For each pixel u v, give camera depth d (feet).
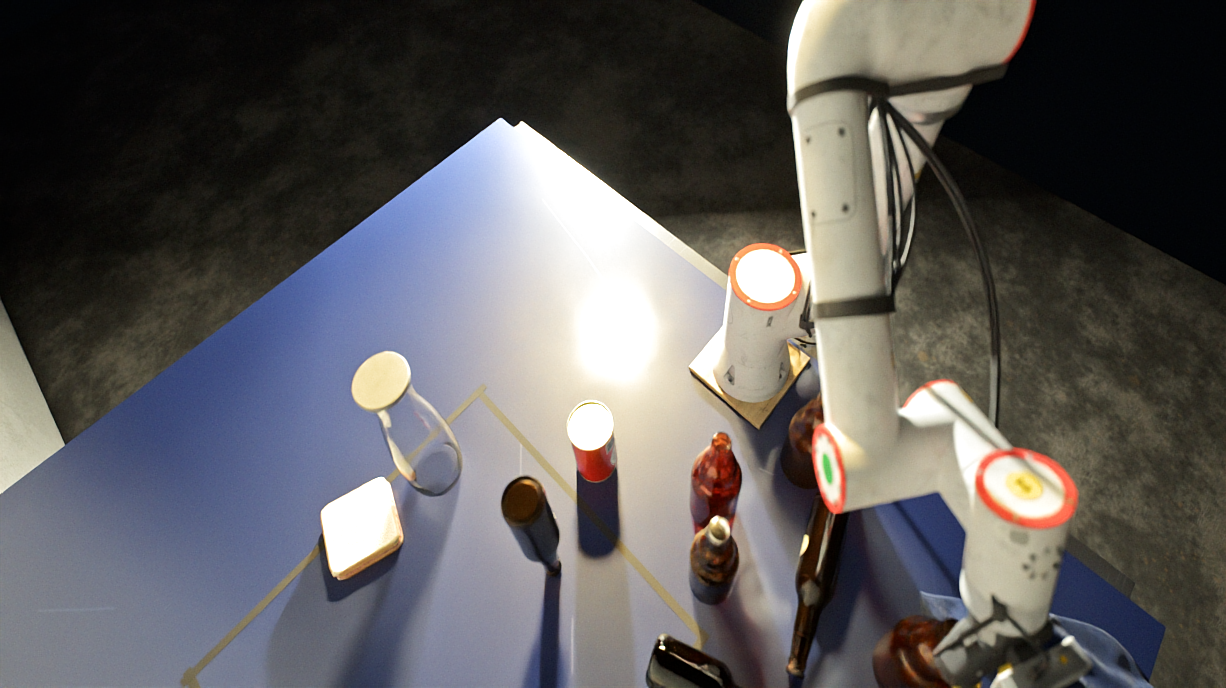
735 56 10.065
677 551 3.068
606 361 3.667
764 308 2.917
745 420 3.434
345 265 4.132
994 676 2.735
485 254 4.143
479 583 3.017
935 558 3.010
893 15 1.834
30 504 3.309
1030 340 7.025
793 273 3.023
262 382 3.667
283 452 3.422
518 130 4.825
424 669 2.824
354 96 9.831
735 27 10.502
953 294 7.400
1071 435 6.400
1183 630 5.406
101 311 7.685
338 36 10.748
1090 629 2.812
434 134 9.274
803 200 2.022
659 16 10.754
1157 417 6.476
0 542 3.204
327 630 2.926
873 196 1.934
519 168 4.580
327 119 9.546
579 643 2.861
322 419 3.523
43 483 3.370
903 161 2.343
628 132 9.154
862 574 2.982
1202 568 5.672
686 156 8.837
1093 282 7.427
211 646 2.905
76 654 2.906
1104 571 2.963
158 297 7.774
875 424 1.930
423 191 4.483
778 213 8.192
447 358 3.714
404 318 3.883
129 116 9.746
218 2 11.474
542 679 2.787
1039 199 8.173
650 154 8.884
